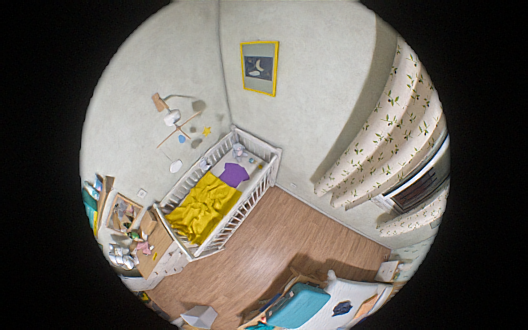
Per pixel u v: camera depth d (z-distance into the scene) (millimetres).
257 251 1256
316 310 318
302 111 700
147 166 591
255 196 1704
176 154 833
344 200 695
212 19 292
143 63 194
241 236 1367
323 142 769
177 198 1034
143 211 614
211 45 501
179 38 267
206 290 782
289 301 468
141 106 368
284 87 641
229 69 731
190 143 926
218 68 716
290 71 532
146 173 597
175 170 542
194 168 1029
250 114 1021
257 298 803
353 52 243
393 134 309
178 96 591
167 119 358
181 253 722
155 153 630
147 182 625
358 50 215
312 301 413
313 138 803
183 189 1079
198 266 1019
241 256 1203
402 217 384
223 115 1112
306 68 467
